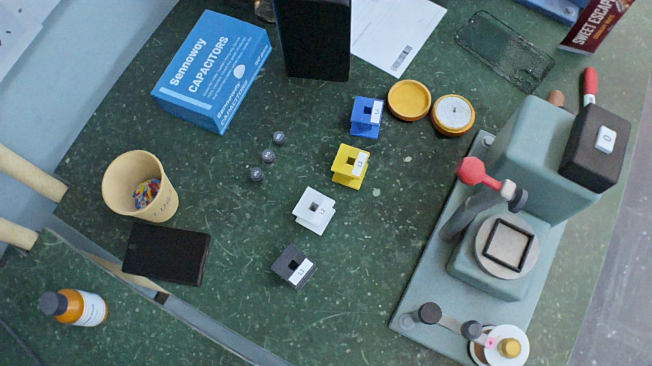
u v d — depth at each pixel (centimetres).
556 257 54.4
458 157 59.0
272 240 56.0
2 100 50.4
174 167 59.5
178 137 60.9
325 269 54.7
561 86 62.3
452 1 67.6
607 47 64.6
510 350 42.3
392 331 52.1
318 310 53.1
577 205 44.0
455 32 65.6
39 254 55.8
